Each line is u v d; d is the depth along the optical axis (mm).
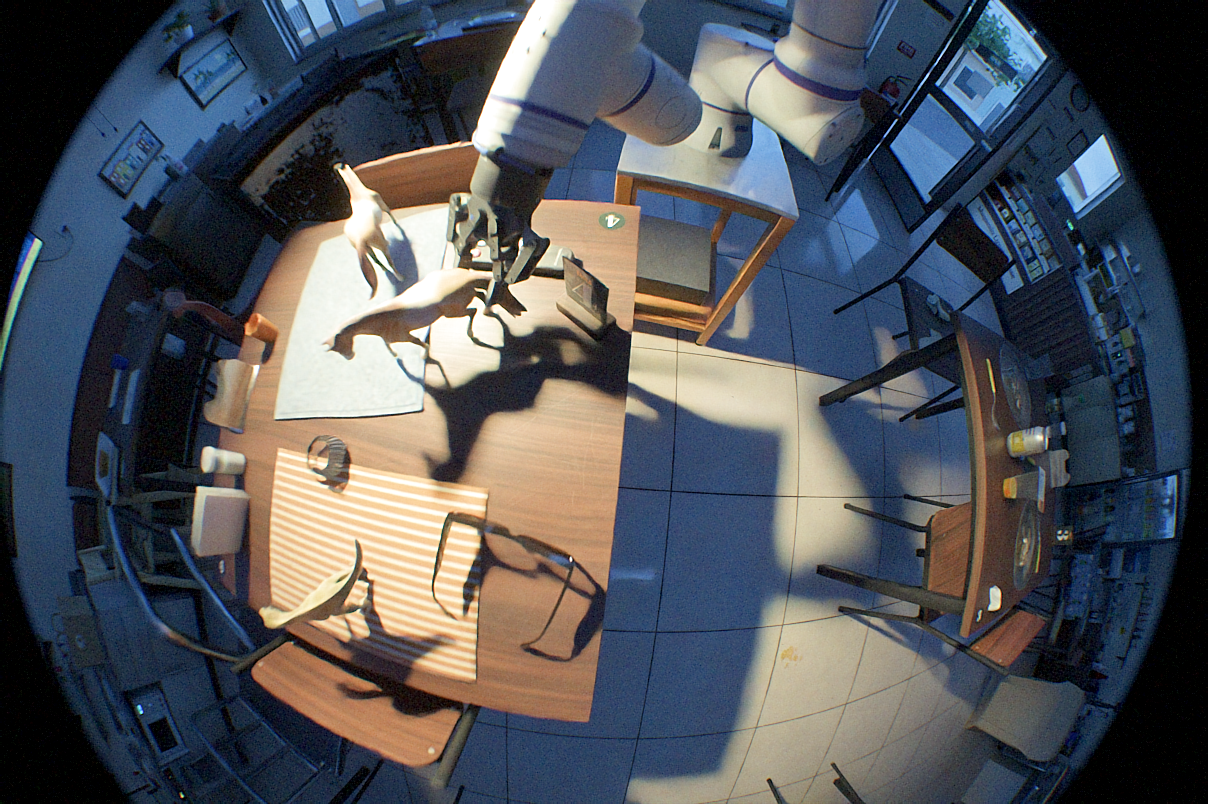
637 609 1070
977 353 468
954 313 499
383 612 371
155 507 775
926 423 1207
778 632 1045
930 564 665
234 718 783
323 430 419
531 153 224
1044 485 401
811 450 1178
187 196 614
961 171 795
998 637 356
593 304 397
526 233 297
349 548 386
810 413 1205
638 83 200
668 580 1090
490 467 413
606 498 408
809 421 1199
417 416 424
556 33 137
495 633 373
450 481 409
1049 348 875
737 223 1378
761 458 1171
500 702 353
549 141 217
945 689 895
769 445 1180
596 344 444
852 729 913
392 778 852
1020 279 1050
